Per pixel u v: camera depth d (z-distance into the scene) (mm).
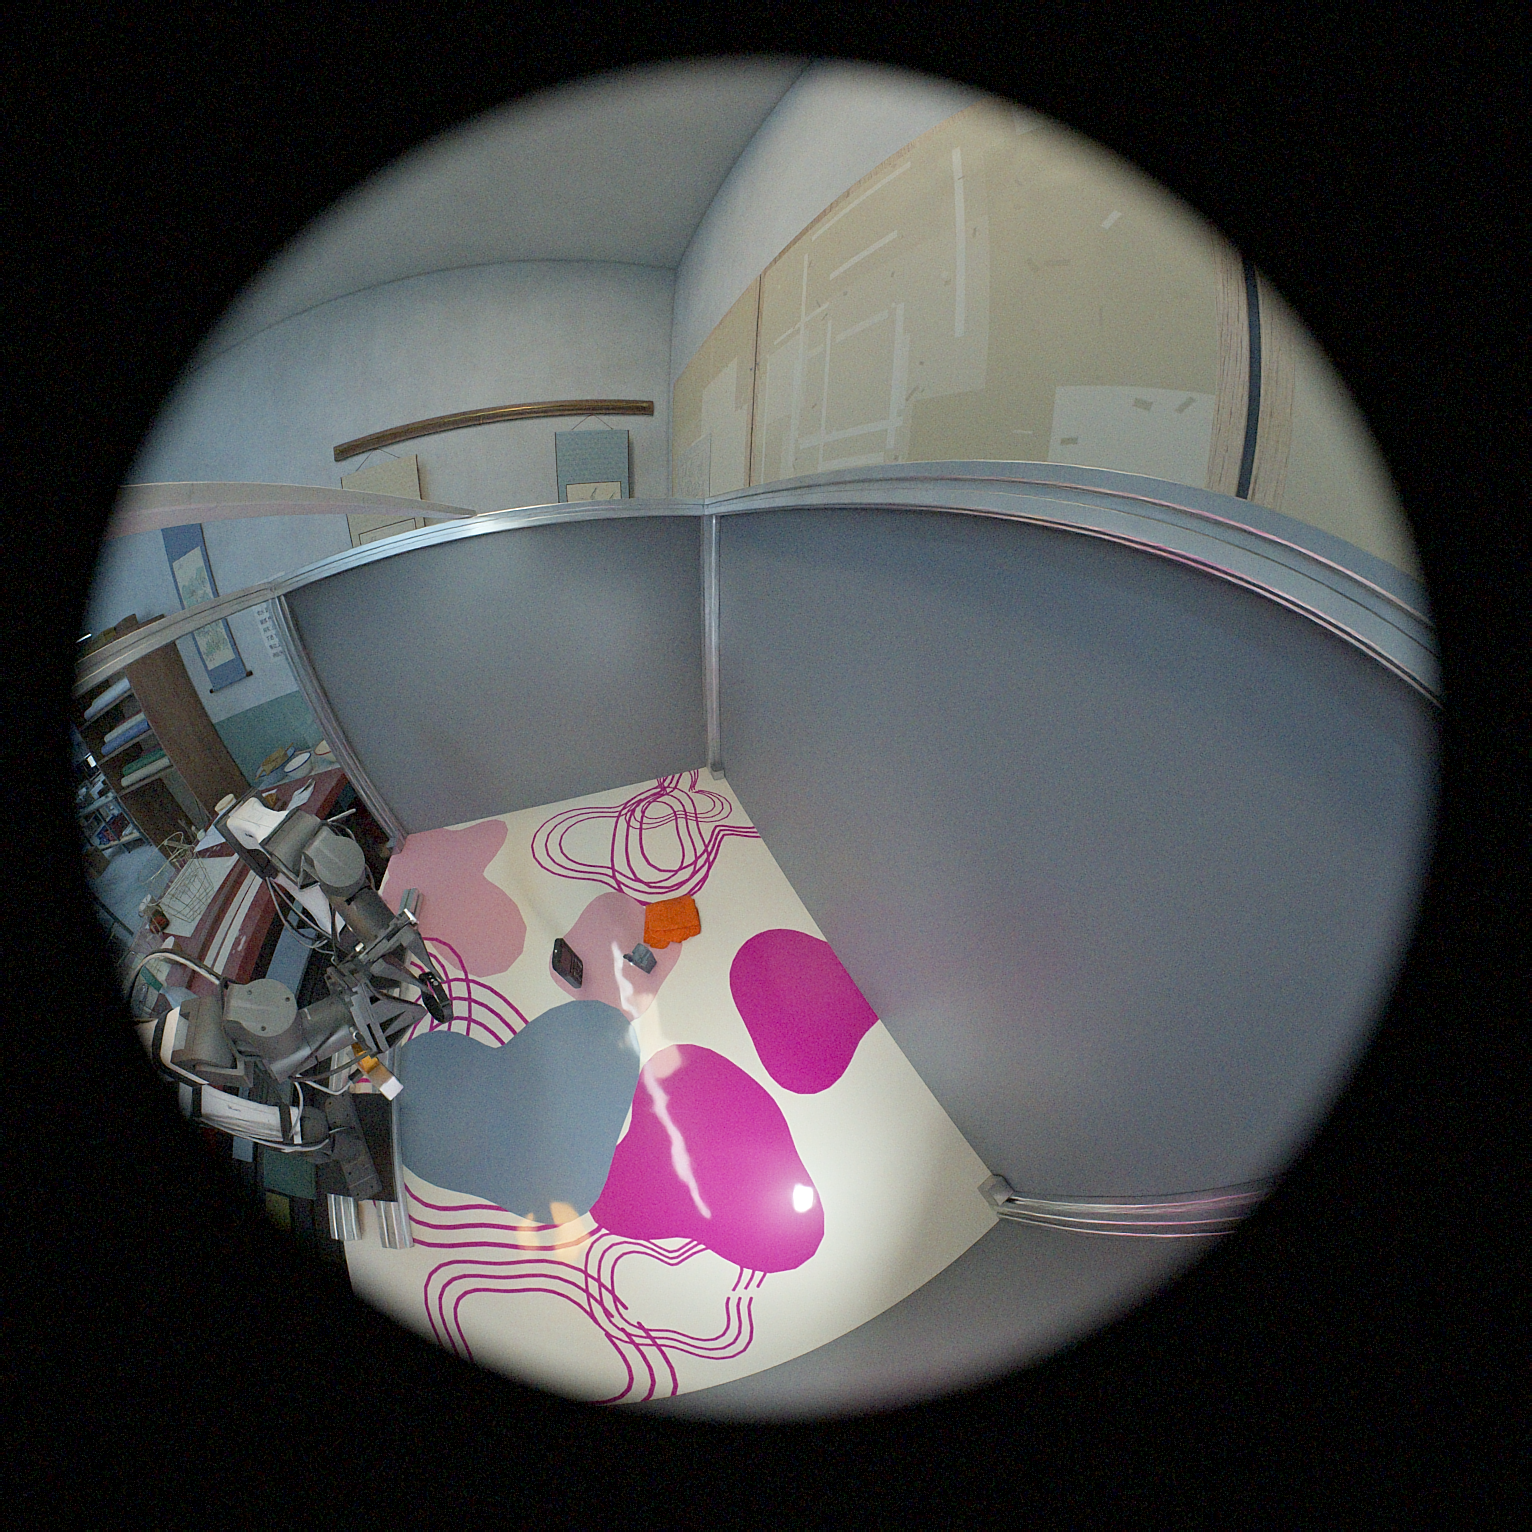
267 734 873
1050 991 229
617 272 700
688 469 975
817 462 453
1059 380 144
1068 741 212
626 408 1131
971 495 200
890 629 366
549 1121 324
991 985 298
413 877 657
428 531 456
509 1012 466
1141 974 150
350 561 388
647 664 888
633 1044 469
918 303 201
